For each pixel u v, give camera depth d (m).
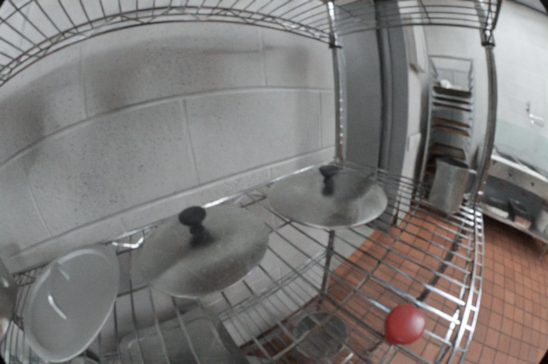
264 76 0.412
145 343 0.234
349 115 1.536
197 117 0.353
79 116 0.201
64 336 0.056
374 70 1.180
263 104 0.435
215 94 0.359
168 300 0.414
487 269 0.727
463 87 1.264
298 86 0.481
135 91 0.260
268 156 0.490
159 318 0.405
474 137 1.346
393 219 1.597
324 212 0.267
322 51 0.493
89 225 0.256
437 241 1.261
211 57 0.325
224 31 0.317
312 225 0.253
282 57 0.422
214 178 0.416
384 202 0.282
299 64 0.460
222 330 0.294
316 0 0.413
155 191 0.340
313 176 0.374
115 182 0.282
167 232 0.231
